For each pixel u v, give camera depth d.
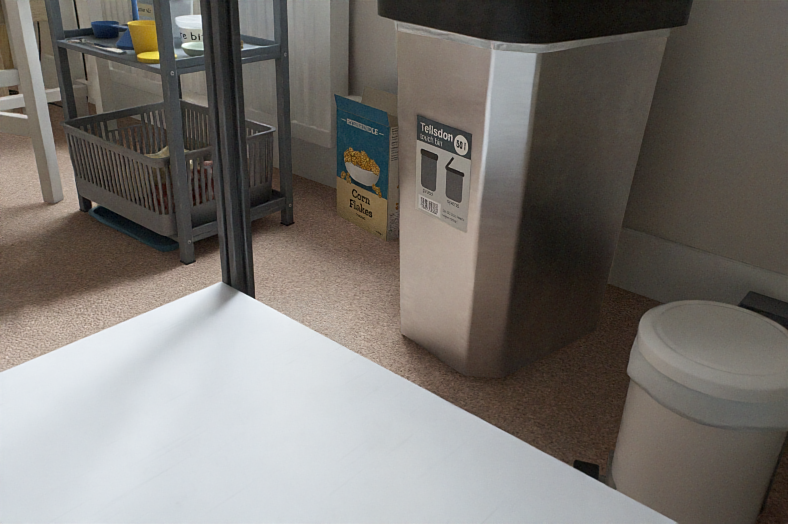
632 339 1.297
